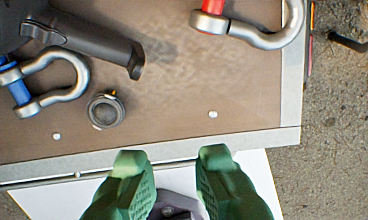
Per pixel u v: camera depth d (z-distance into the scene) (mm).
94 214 122
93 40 286
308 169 1231
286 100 393
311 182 1271
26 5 250
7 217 1211
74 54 320
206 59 354
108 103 347
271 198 691
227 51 351
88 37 284
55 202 635
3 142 383
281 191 1282
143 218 145
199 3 317
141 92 369
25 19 254
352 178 1283
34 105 333
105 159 415
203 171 147
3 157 395
